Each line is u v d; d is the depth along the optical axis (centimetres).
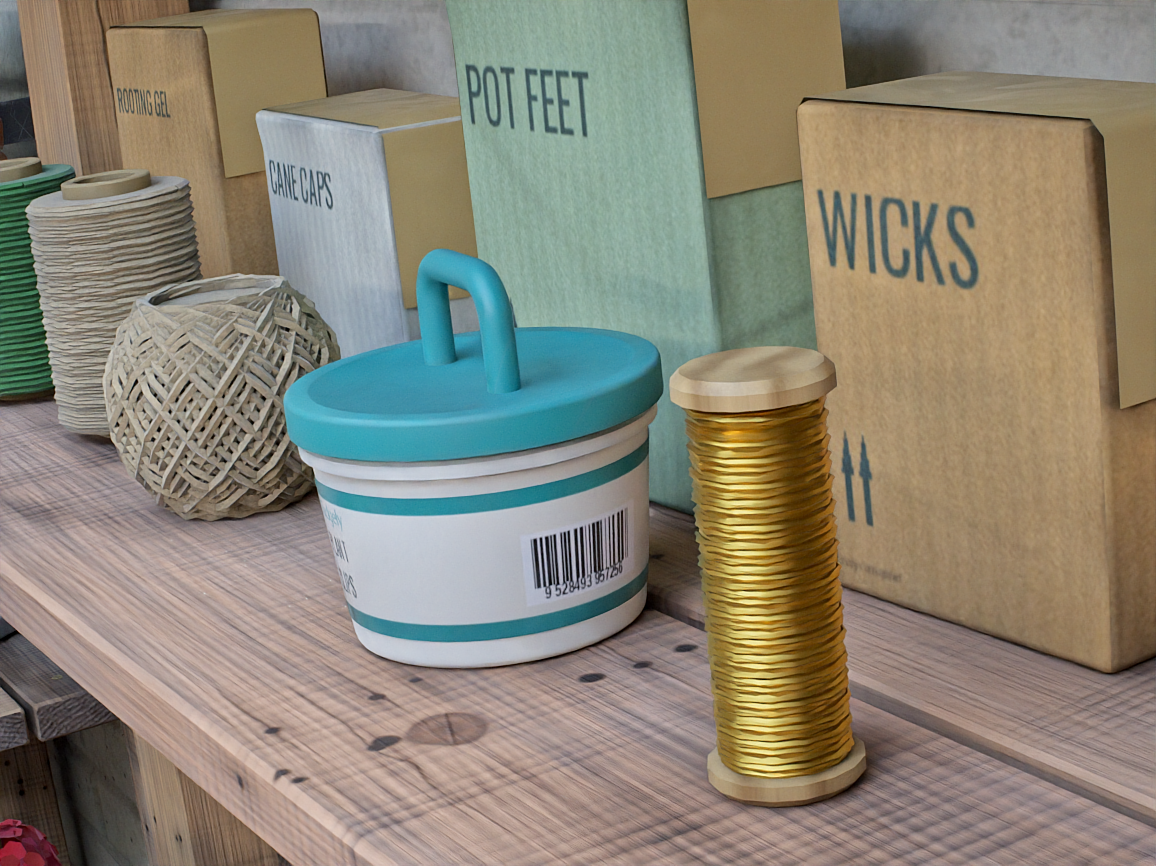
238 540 66.3
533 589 53.1
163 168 94.5
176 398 66.6
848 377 54.4
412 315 76.0
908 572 54.1
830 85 61.2
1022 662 50.5
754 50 59.8
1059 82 52.0
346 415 52.5
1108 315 46.9
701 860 42.8
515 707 51.3
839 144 52.7
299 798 47.9
